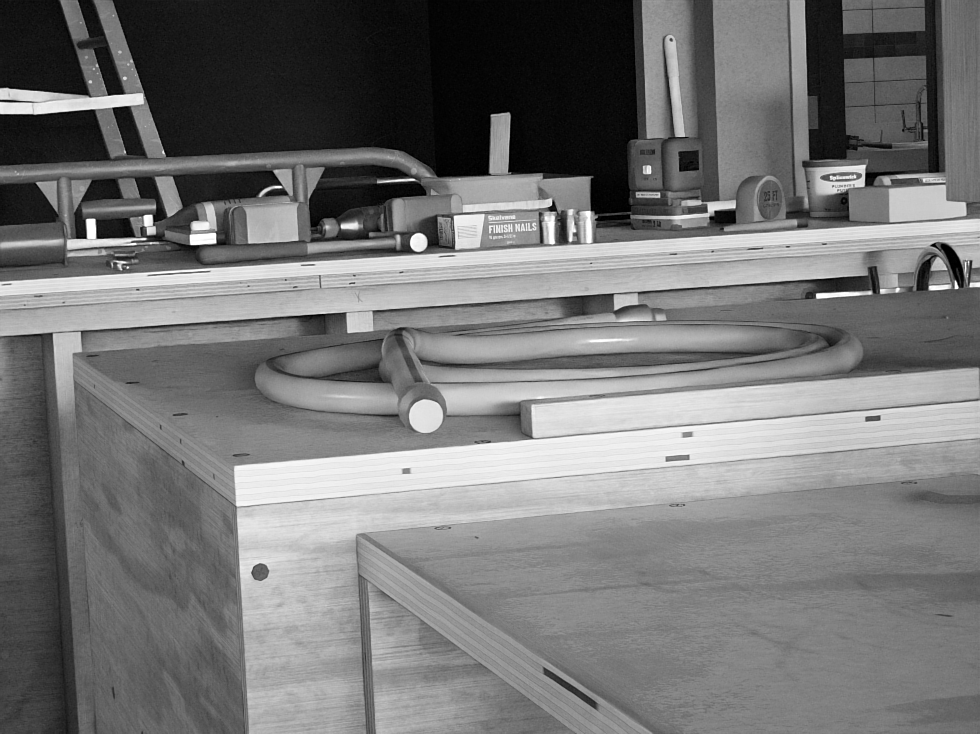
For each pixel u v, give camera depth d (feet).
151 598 4.426
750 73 18.798
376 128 24.783
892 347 4.676
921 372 3.833
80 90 23.899
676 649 2.749
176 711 4.236
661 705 2.503
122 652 4.872
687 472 3.728
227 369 4.820
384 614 3.546
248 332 11.355
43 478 11.146
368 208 11.982
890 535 3.374
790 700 2.500
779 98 19.309
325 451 3.623
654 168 11.958
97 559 5.150
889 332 4.946
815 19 28.025
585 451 3.678
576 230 11.449
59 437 10.693
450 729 3.592
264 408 4.172
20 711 11.215
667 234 11.614
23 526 11.140
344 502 3.577
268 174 24.509
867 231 11.562
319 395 4.042
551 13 21.041
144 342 11.220
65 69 23.839
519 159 22.238
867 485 3.797
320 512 3.568
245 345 5.295
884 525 3.452
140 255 11.872
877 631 2.794
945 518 3.485
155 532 4.317
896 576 3.100
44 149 23.756
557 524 3.578
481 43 23.113
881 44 34.708
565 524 3.575
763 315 5.438
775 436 3.765
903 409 3.823
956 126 3.853
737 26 18.731
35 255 11.116
